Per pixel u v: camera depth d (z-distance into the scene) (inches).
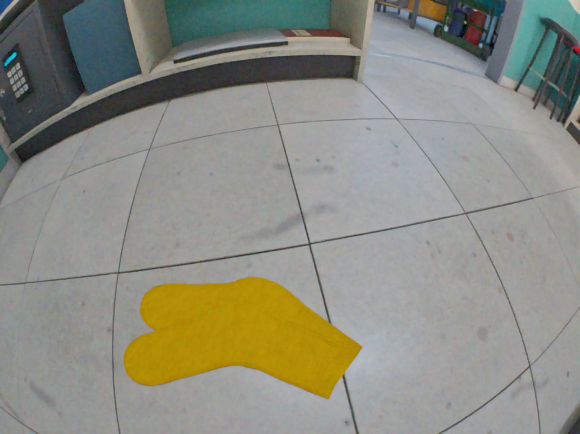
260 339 10.24
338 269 12.51
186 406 8.29
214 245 13.15
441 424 7.60
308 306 11.36
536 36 24.75
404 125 20.73
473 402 7.95
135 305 10.87
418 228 14.02
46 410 5.75
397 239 13.56
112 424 6.90
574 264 11.93
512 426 6.39
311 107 21.72
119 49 16.79
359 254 13.01
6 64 7.74
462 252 13.03
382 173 16.64
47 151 20.60
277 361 9.73
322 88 24.44
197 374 9.24
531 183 17.57
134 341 9.69
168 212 14.42
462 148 19.42
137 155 17.97
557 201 16.43
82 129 22.23
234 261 12.63
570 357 7.57
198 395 8.67
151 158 17.60
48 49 11.23
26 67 10.69
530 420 6.14
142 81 19.84
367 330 10.67
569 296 10.35
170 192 15.40
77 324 9.68
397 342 10.26
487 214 14.83
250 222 14.07
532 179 17.99
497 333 9.93
